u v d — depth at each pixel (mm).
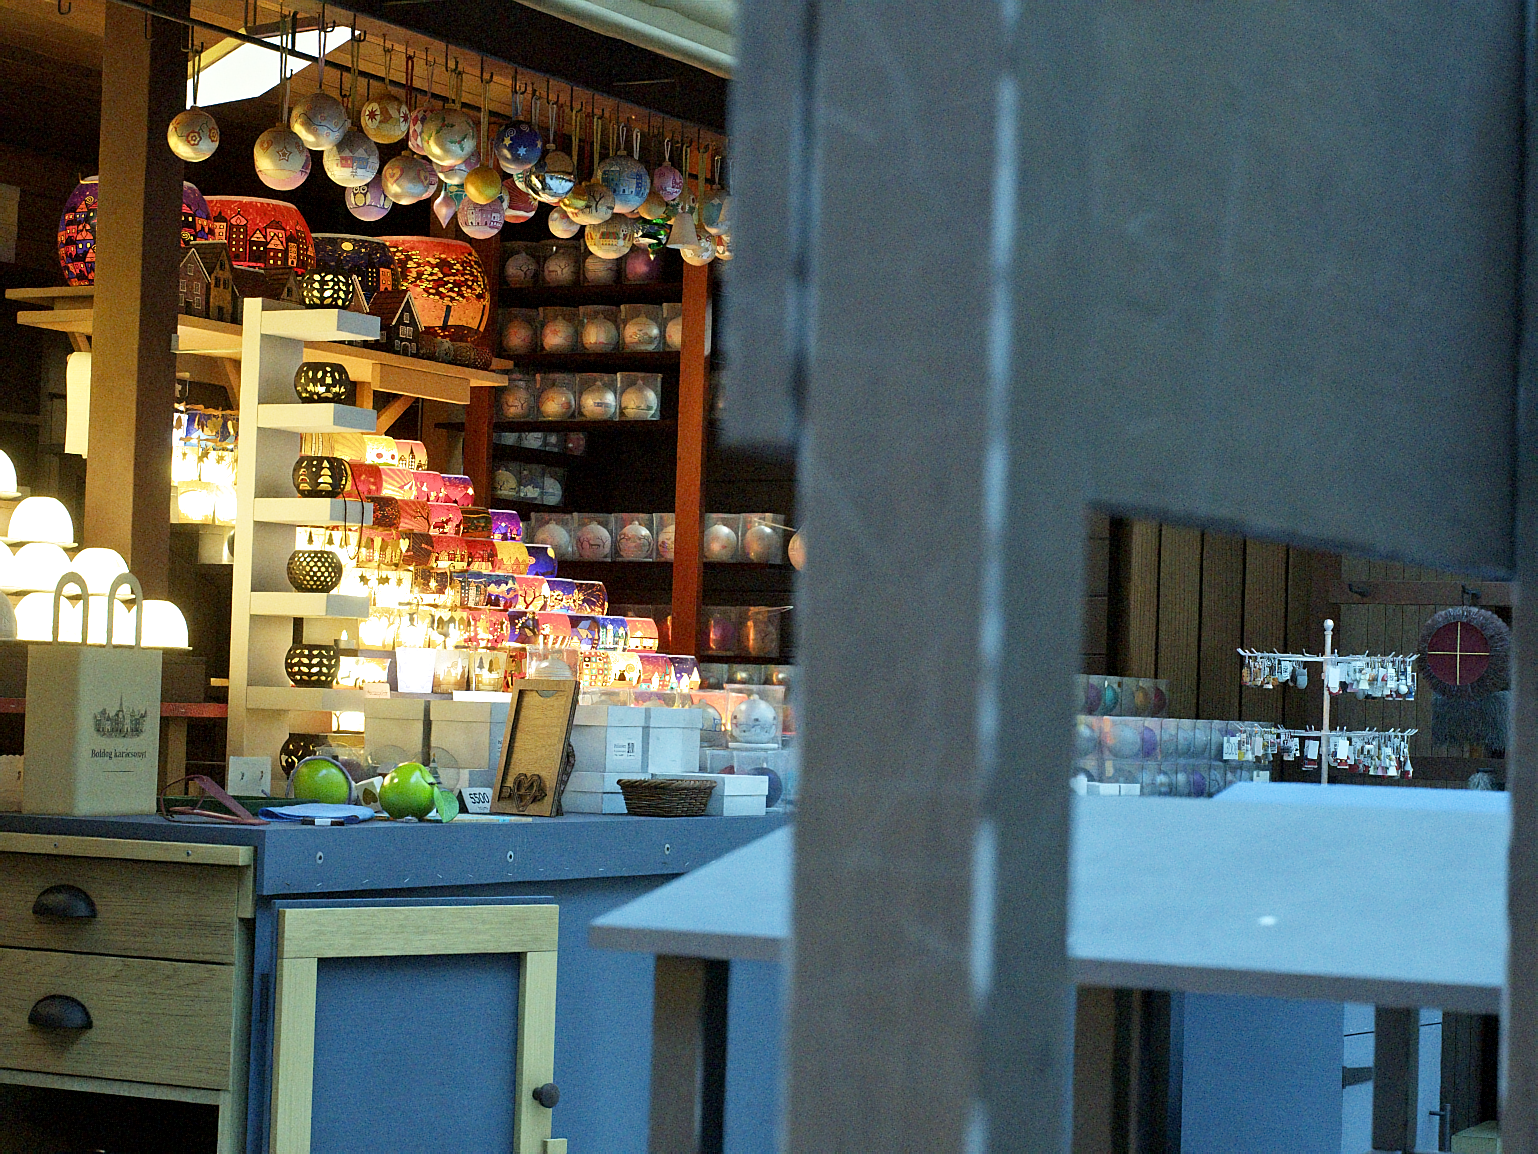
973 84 665
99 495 5608
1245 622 7897
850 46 678
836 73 679
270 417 5546
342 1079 4304
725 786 5368
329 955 4273
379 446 7249
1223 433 888
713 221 6518
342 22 5513
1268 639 7868
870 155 674
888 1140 662
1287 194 929
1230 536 7924
